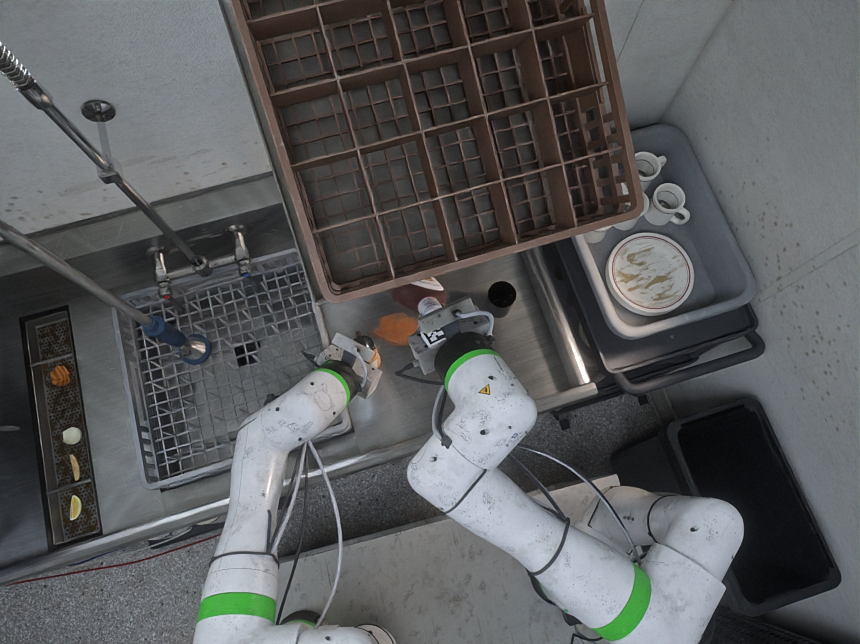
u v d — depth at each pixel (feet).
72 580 7.396
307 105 3.214
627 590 3.018
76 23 3.158
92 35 3.250
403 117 3.255
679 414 7.545
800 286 4.809
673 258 5.410
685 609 3.070
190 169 4.539
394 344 5.363
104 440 5.093
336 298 2.850
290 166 2.733
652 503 3.814
